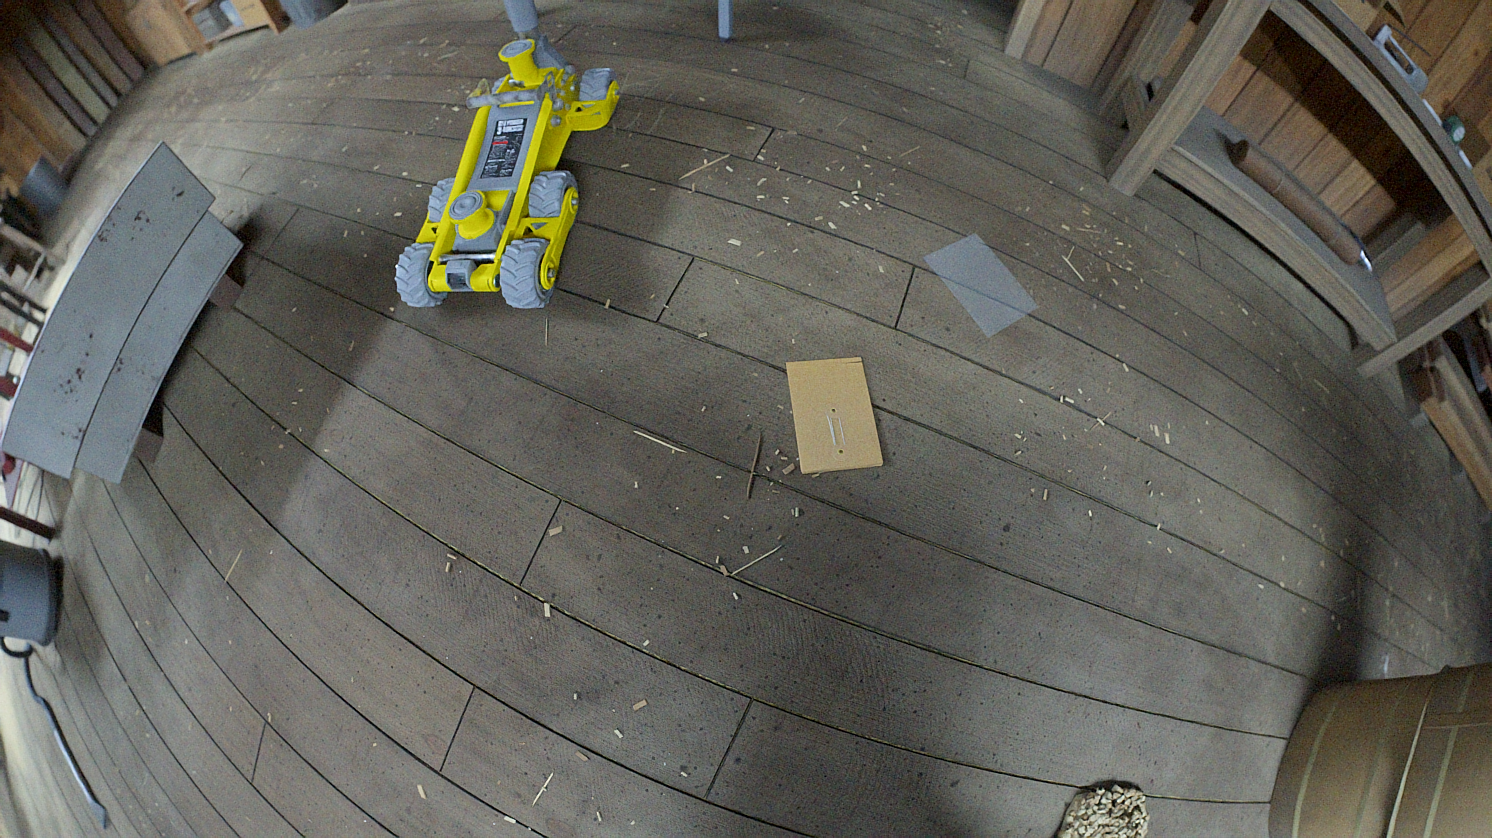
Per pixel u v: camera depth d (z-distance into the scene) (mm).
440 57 1321
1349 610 678
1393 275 873
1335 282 820
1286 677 649
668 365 905
